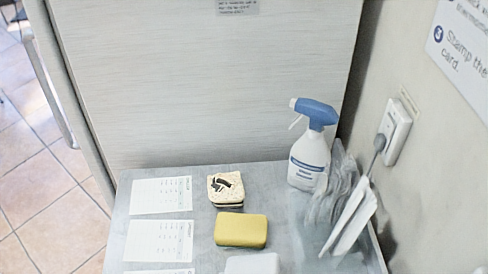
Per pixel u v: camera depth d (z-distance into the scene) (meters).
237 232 0.674
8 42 3.201
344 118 0.959
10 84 2.623
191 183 0.803
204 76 0.719
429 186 0.542
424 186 0.558
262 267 0.575
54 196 1.803
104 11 0.598
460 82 0.440
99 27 0.619
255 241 0.660
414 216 0.593
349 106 0.913
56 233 1.632
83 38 0.630
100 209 1.751
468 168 0.437
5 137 2.151
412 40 0.566
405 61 0.599
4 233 1.610
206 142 0.852
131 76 0.702
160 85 0.725
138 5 0.598
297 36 0.671
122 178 0.814
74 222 1.685
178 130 0.817
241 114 0.799
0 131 2.198
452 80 0.459
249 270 0.579
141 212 0.743
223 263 0.659
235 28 0.649
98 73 0.688
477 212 0.417
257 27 0.652
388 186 0.701
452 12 0.439
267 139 0.862
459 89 0.444
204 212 0.747
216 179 0.751
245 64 0.707
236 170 0.834
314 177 0.740
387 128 0.641
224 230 0.677
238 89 0.750
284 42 0.679
